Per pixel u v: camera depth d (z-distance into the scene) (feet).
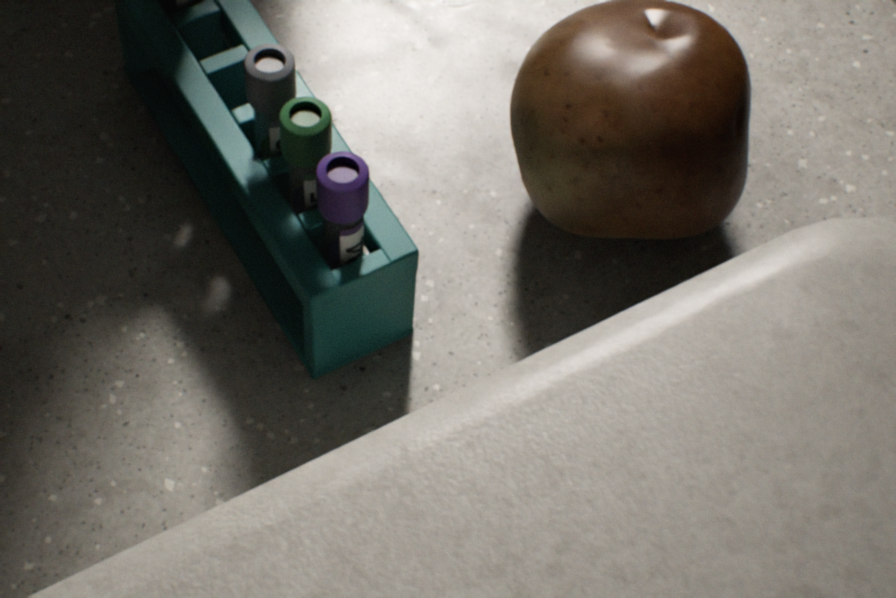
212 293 1.901
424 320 1.896
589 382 1.068
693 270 1.953
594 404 1.059
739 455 1.042
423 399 1.841
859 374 1.080
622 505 1.020
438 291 1.919
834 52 2.149
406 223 1.968
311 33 2.120
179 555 0.998
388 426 1.071
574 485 1.026
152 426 1.805
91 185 1.974
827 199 2.020
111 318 1.876
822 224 1.175
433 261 1.941
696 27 1.849
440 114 2.060
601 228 1.842
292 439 1.805
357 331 1.813
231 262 1.925
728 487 1.029
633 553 1.002
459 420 1.057
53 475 1.767
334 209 1.666
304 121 1.692
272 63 1.731
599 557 1.000
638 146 1.780
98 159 1.995
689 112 1.793
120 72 2.069
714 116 1.808
